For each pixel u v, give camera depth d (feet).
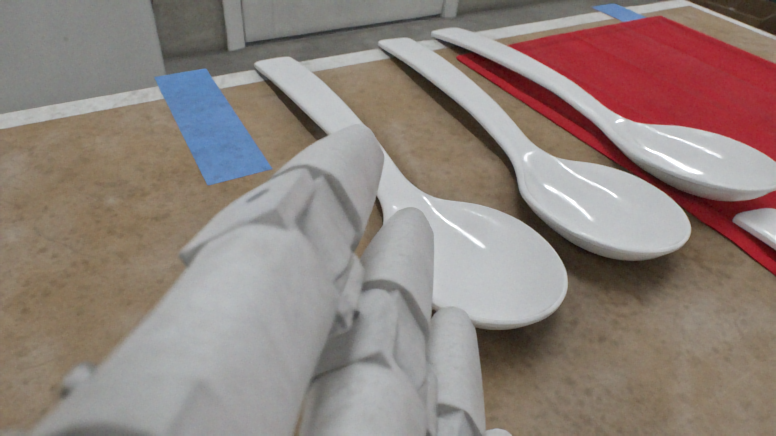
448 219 0.564
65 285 0.479
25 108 3.864
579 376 0.445
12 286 0.474
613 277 0.538
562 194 0.624
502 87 0.841
